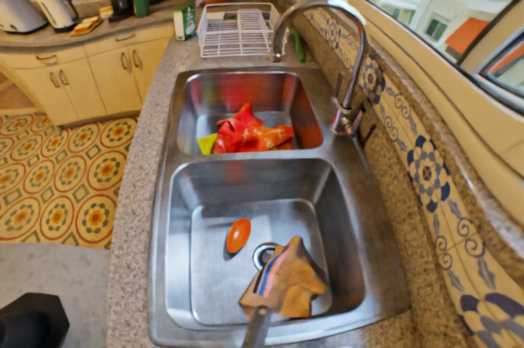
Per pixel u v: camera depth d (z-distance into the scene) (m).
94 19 1.285
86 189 1.557
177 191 0.585
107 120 1.980
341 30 0.672
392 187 0.494
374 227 0.495
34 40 1.182
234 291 0.575
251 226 0.679
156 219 0.491
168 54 0.901
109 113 1.841
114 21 1.286
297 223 0.688
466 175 0.266
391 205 0.499
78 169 1.657
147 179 0.551
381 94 0.532
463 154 0.290
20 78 1.364
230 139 0.793
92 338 0.400
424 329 0.336
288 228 0.678
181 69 0.824
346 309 0.440
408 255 0.425
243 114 0.908
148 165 0.574
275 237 0.662
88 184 1.582
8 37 1.187
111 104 1.771
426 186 0.401
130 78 1.617
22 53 1.239
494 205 0.237
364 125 0.600
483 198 0.244
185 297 0.517
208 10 1.266
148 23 1.290
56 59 1.305
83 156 1.735
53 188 1.540
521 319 0.229
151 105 0.705
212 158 0.588
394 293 0.407
